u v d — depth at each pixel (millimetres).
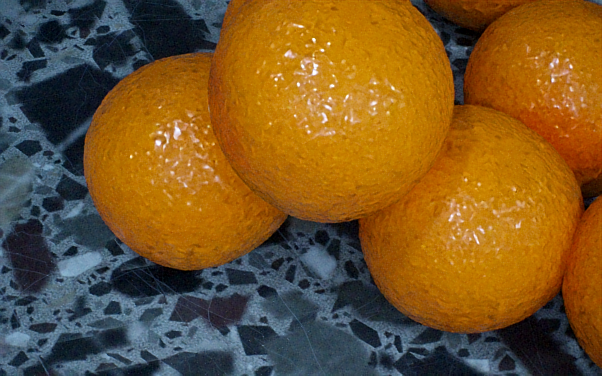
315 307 405
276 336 397
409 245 369
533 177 372
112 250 415
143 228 381
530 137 382
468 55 477
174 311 401
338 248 419
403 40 342
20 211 423
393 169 341
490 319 377
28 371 385
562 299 411
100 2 486
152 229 380
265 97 335
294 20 339
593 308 364
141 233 383
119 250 415
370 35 339
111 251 414
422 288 372
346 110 332
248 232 385
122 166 377
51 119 448
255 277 411
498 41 411
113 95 392
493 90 408
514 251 365
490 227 363
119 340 394
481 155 370
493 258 364
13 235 416
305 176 339
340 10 341
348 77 333
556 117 398
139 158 374
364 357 394
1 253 412
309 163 336
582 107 396
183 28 479
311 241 421
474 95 416
